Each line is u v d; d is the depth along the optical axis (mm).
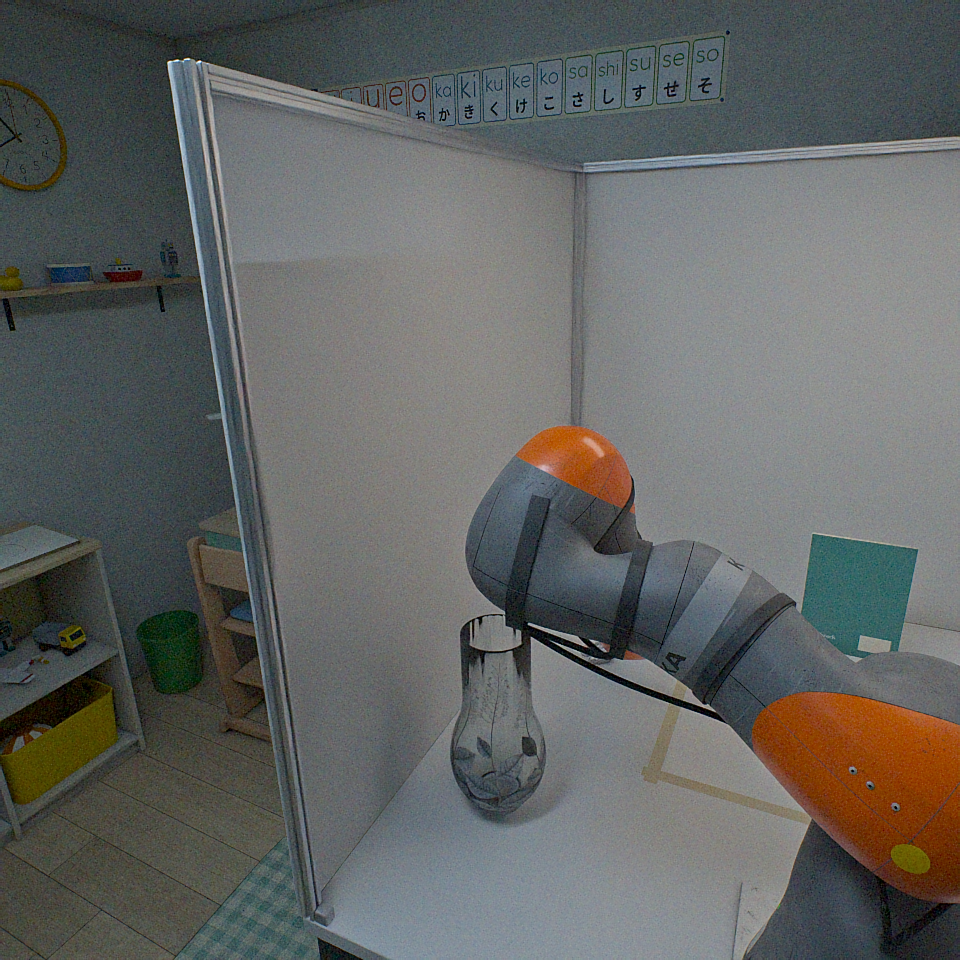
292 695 798
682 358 1565
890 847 541
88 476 2528
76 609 2320
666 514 1697
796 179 1366
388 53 2241
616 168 1482
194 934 1766
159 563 2853
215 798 2197
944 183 1270
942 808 525
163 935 1766
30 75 2183
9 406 2254
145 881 1917
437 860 980
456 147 1031
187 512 2946
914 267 1329
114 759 2340
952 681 606
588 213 1555
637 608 673
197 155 604
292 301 749
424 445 1052
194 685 2753
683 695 1313
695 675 664
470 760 997
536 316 1414
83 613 2307
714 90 1854
